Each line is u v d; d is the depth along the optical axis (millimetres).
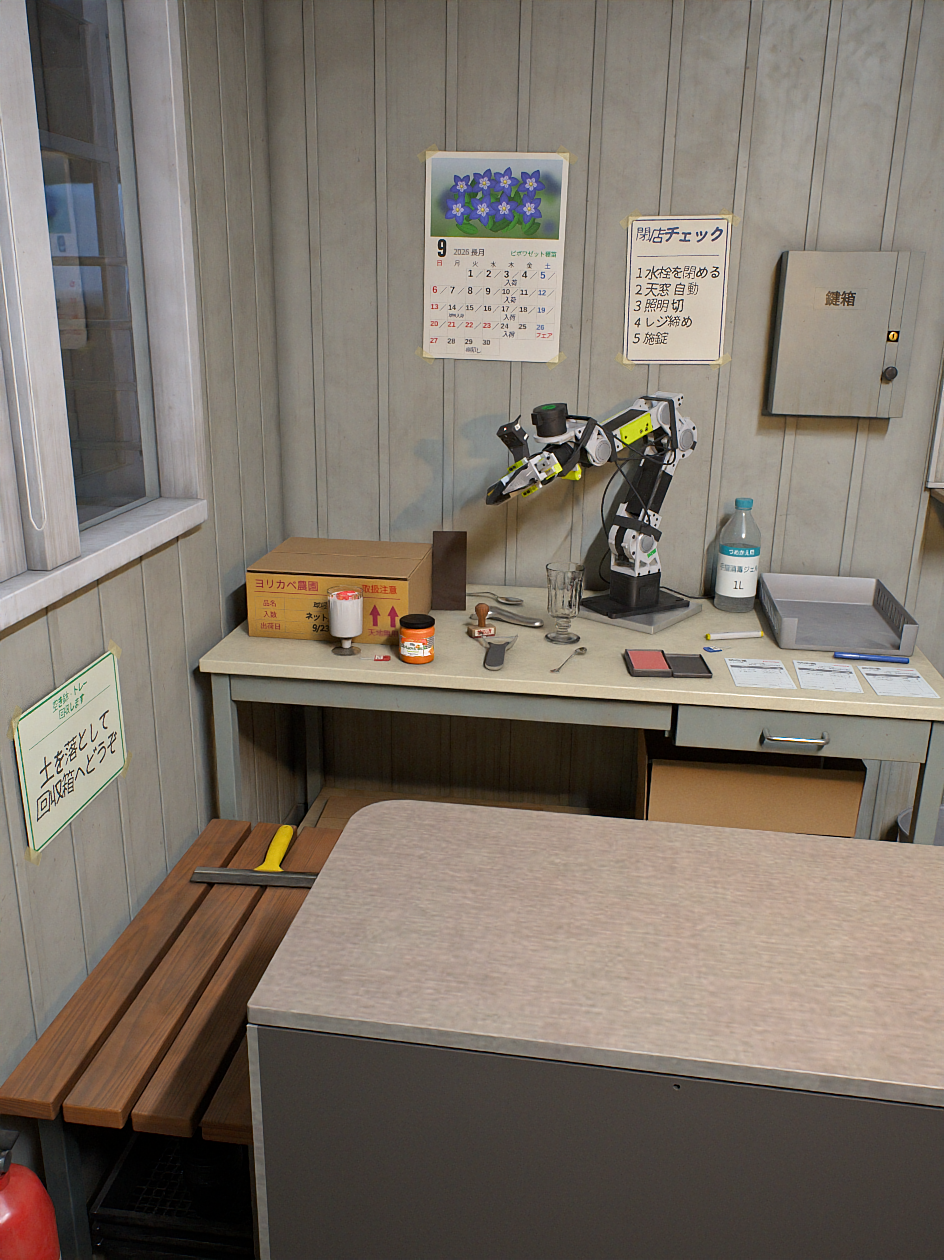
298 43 2164
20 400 1350
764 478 2294
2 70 1248
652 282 2201
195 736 2005
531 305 2250
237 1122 1260
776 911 1098
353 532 2466
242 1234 1466
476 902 1106
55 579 1415
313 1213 1004
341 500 2447
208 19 1882
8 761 1374
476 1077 925
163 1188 1611
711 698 1799
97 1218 1492
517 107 2141
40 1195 1187
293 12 2147
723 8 2036
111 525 1699
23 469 1379
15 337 1326
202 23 1857
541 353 2277
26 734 1412
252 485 2251
